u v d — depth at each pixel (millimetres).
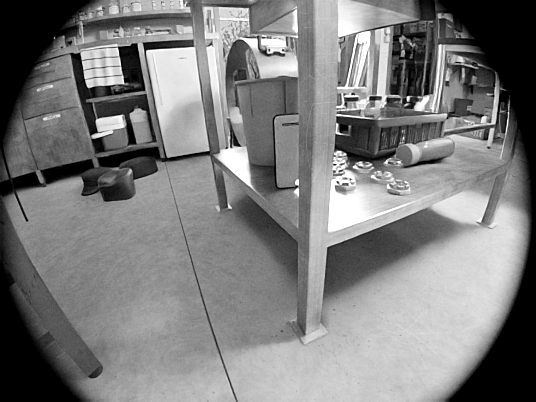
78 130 1477
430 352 404
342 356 424
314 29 236
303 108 292
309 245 363
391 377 376
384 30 2760
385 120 659
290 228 411
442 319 465
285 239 787
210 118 844
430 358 393
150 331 495
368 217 402
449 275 578
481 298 494
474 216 826
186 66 1579
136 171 1466
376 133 665
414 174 574
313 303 428
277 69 1126
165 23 1860
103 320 520
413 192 480
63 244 830
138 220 974
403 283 574
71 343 346
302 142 313
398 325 470
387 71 3043
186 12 1734
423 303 511
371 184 531
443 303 502
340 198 475
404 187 490
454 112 4074
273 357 434
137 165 1460
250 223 896
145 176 1526
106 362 424
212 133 868
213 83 1700
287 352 442
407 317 484
